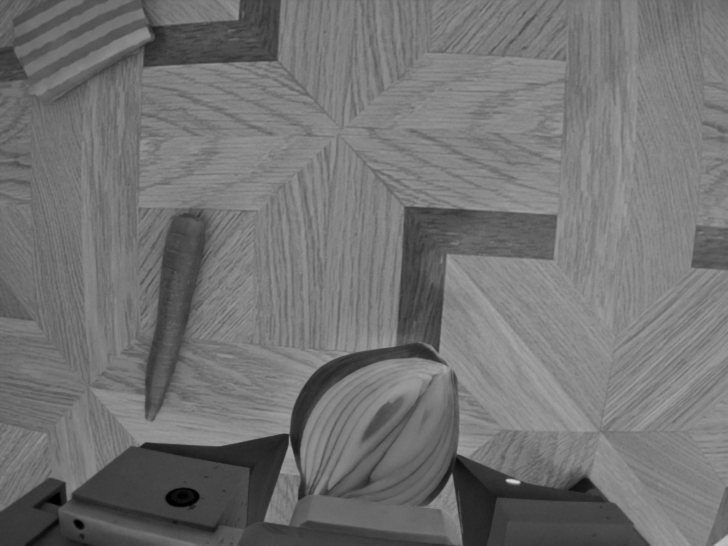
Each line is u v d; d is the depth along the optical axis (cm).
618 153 27.6
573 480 30.8
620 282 28.7
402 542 7.7
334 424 15.7
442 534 7.7
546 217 28.6
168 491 9.8
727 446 29.4
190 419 33.0
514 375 30.2
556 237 28.7
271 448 14.4
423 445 15.8
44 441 34.8
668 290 28.4
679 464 29.9
